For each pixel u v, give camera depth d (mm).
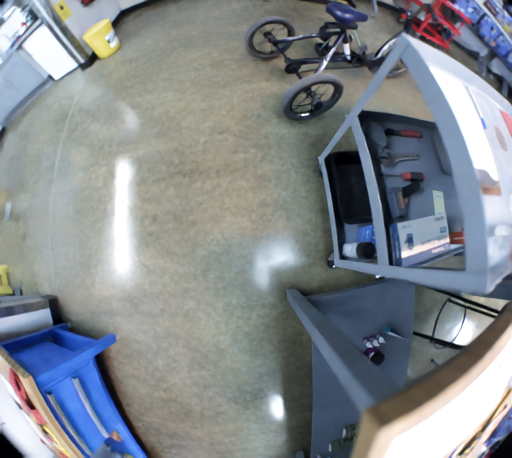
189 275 986
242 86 1140
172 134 1091
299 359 926
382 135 574
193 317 956
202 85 1143
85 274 971
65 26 619
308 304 685
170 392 879
